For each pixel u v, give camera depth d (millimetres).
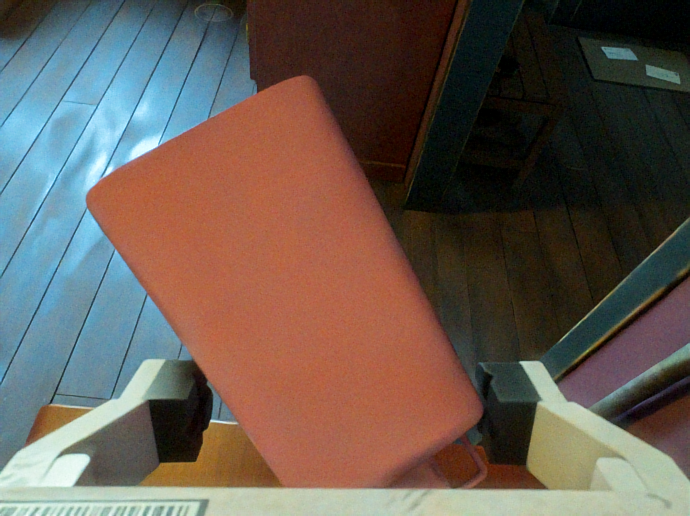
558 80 1730
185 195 107
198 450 114
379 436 100
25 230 1647
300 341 103
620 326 503
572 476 99
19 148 1854
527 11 1999
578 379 575
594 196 2054
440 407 102
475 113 1518
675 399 424
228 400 103
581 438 96
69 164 1836
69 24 2344
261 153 110
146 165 108
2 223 1653
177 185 107
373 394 101
